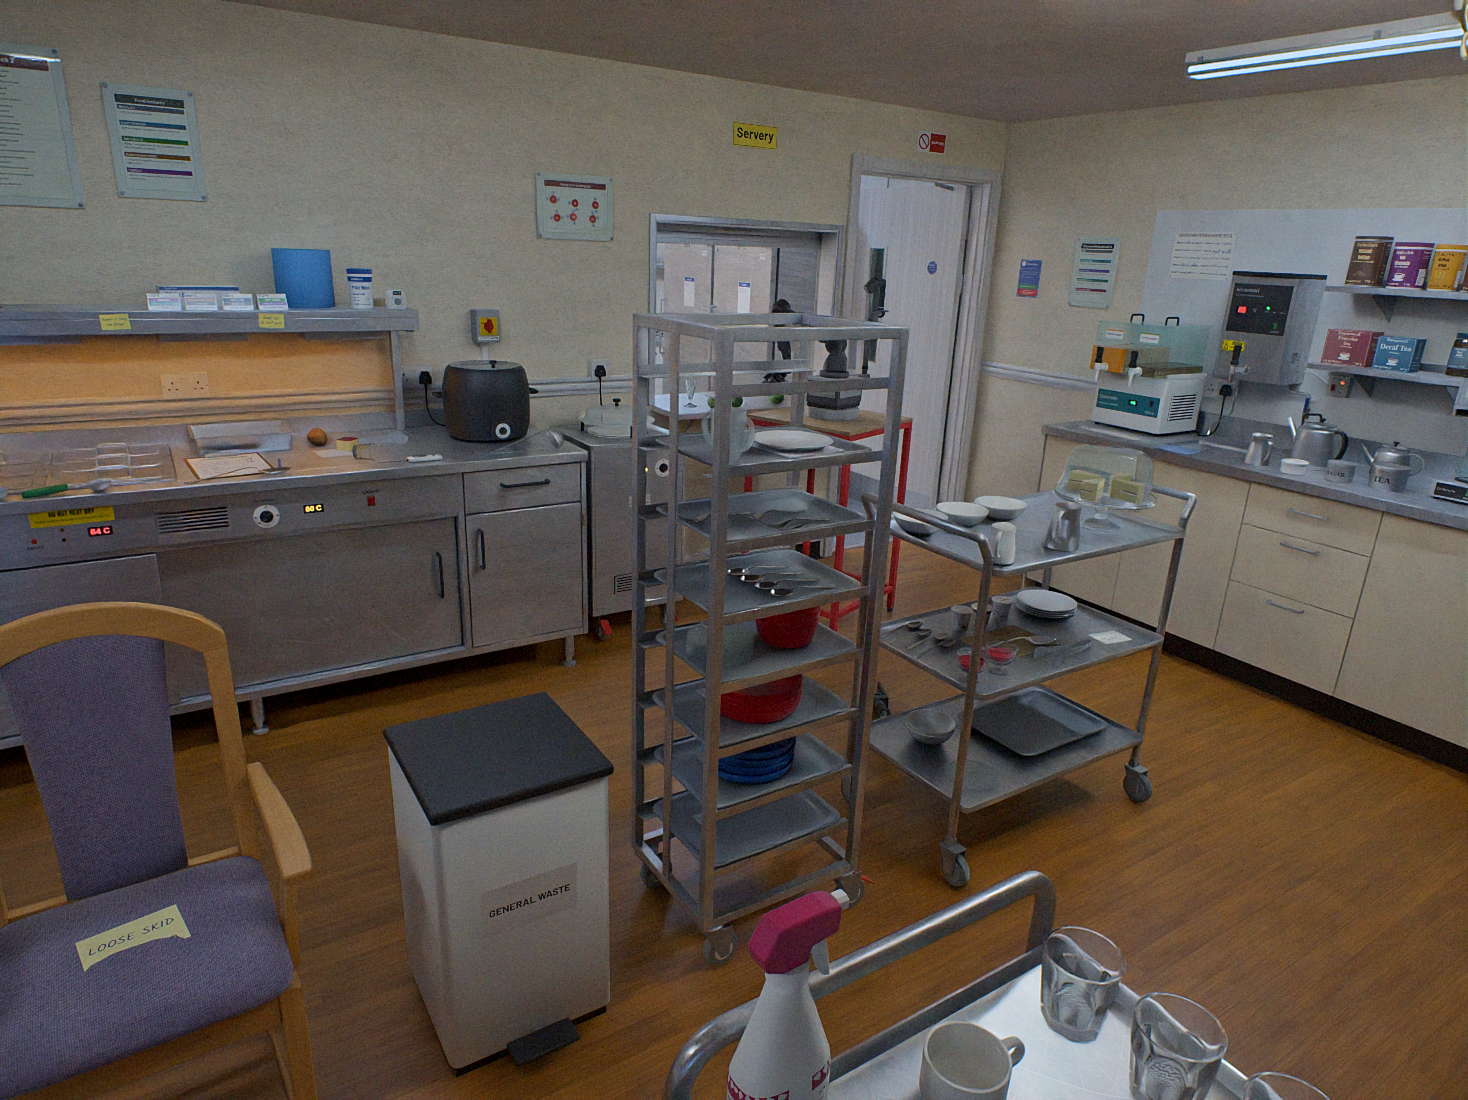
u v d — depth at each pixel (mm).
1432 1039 2072
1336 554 3377
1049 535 2493
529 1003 1913
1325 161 3754
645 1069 1918
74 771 1638
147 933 1558
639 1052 1958
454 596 3370
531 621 3529
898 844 2689
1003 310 5252
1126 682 3793
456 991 1803
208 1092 1823
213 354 3309
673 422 1899
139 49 2948
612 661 3789
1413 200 3518
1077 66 3504
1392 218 3582
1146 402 4204
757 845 2247
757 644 2218
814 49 3410
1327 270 3803
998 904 1000
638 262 4093
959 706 3059
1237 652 3750
